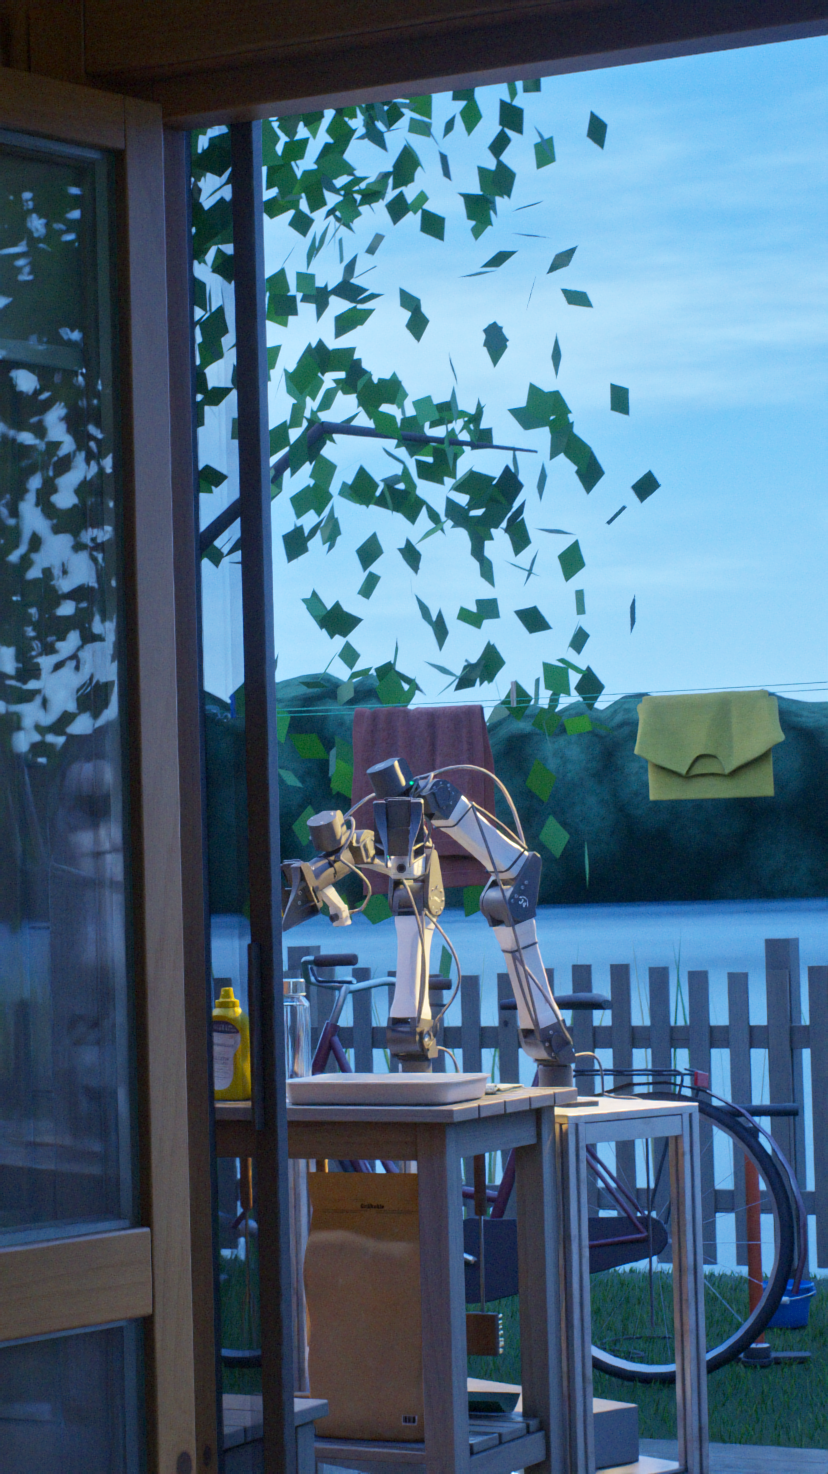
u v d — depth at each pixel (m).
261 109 3.499
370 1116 5.413
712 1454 6.872
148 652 3.396
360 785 10.022
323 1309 5.550
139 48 3.466
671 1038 9.808
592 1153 8.005
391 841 5.755
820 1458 6.786
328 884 6.074
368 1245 5.530
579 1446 5.731
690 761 9.523
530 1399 5.704
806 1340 8.447
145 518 3.402
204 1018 3.551
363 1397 5.520
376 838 5.749
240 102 3.485
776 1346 8.342
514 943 5.948
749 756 9.431
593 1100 5.944
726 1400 7.565
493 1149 5.557
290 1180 6.384
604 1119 5.803
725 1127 7.841
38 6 3.548
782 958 9.684
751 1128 8.160
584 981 9.923
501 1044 10.045
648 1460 5.980
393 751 9.987
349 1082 5.459
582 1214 5.761
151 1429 3.358
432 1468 5.380
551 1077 5.984
